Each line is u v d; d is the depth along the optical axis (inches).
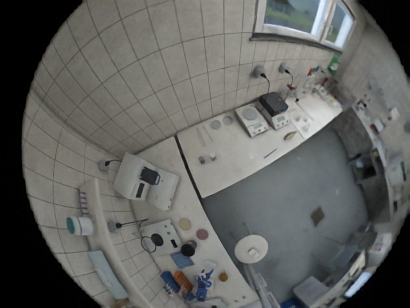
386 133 31.39
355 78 47.04
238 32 19.99
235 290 19.72
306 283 29.34
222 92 36.51
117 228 18.73
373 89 33.47
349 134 62.47
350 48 30.09
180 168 37.56
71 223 5.65
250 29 19.81
